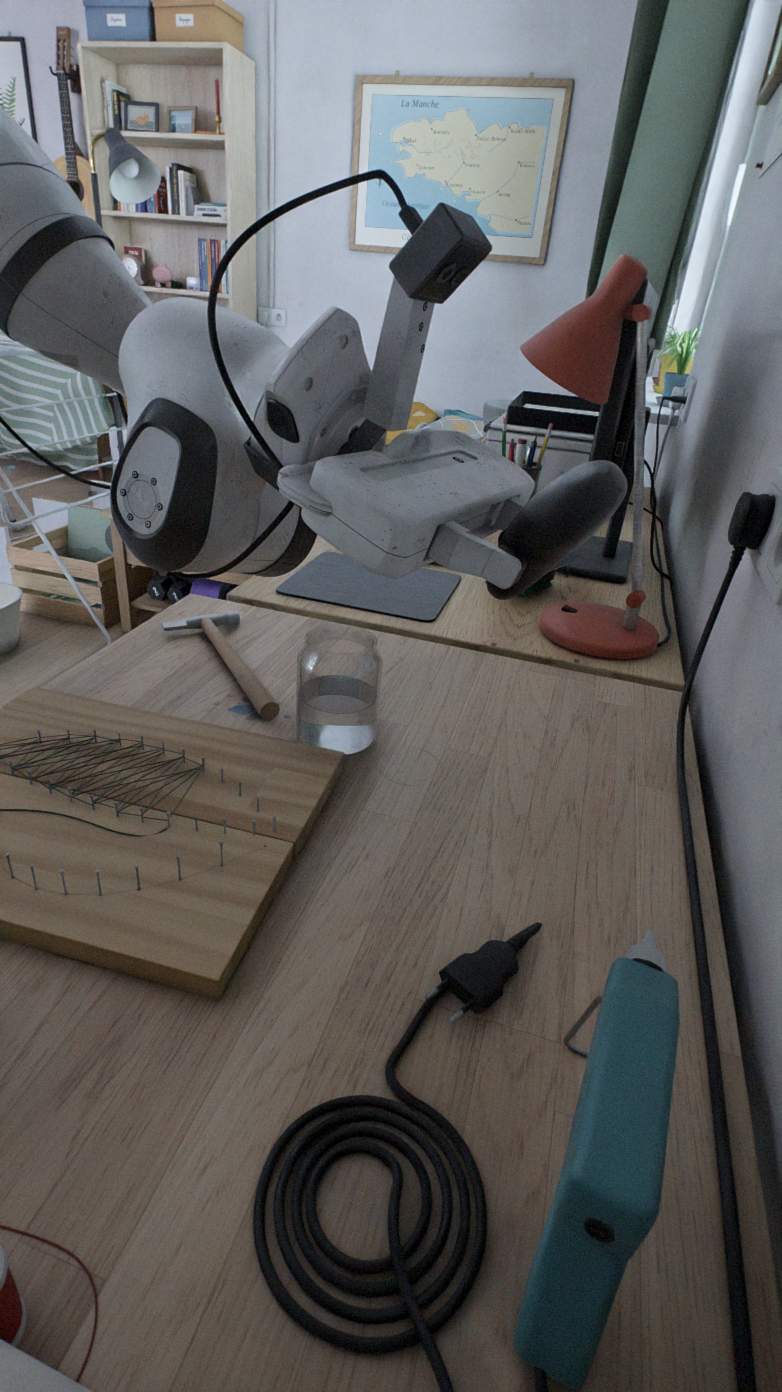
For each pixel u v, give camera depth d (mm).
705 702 746
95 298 527
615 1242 243
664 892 504
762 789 506
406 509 361
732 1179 332
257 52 3301
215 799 527
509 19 2985
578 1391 267
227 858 474
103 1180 317
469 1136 346
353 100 3274
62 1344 267
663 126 1368
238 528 499
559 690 761
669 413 1709
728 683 668
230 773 556
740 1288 294
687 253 2655
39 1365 76
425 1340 270
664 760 656
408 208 381
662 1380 272
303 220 3560
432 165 3290
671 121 1357
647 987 309
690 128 1345
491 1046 389
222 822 505
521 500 475
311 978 418
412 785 591
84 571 2391
